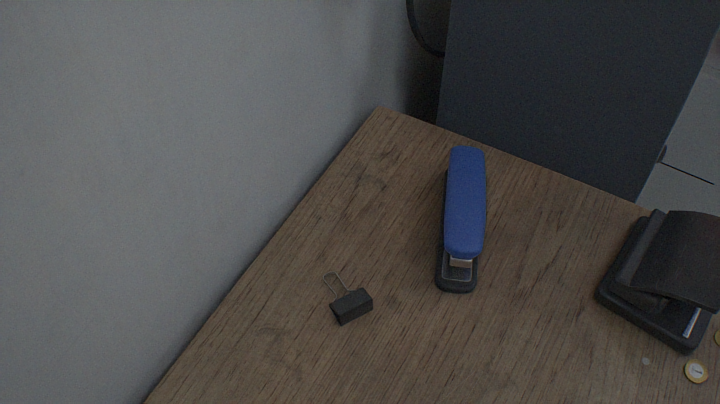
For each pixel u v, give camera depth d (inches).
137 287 17.75
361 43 25.58
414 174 25.18
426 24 32.13
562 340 20.44
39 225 13.20
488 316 21.04
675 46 21.27
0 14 10.16
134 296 17.77
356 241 23.02
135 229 16.64
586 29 22.77
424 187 24.74
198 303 21.57
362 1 24.03
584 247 22.93
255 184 22.08
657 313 20.34
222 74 17.57
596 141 26.21
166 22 14.51
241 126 19.67
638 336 20.49
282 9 19.04
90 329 16.34
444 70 27.77
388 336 20.54
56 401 15.95
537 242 23.06
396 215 23.82
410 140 26.42
